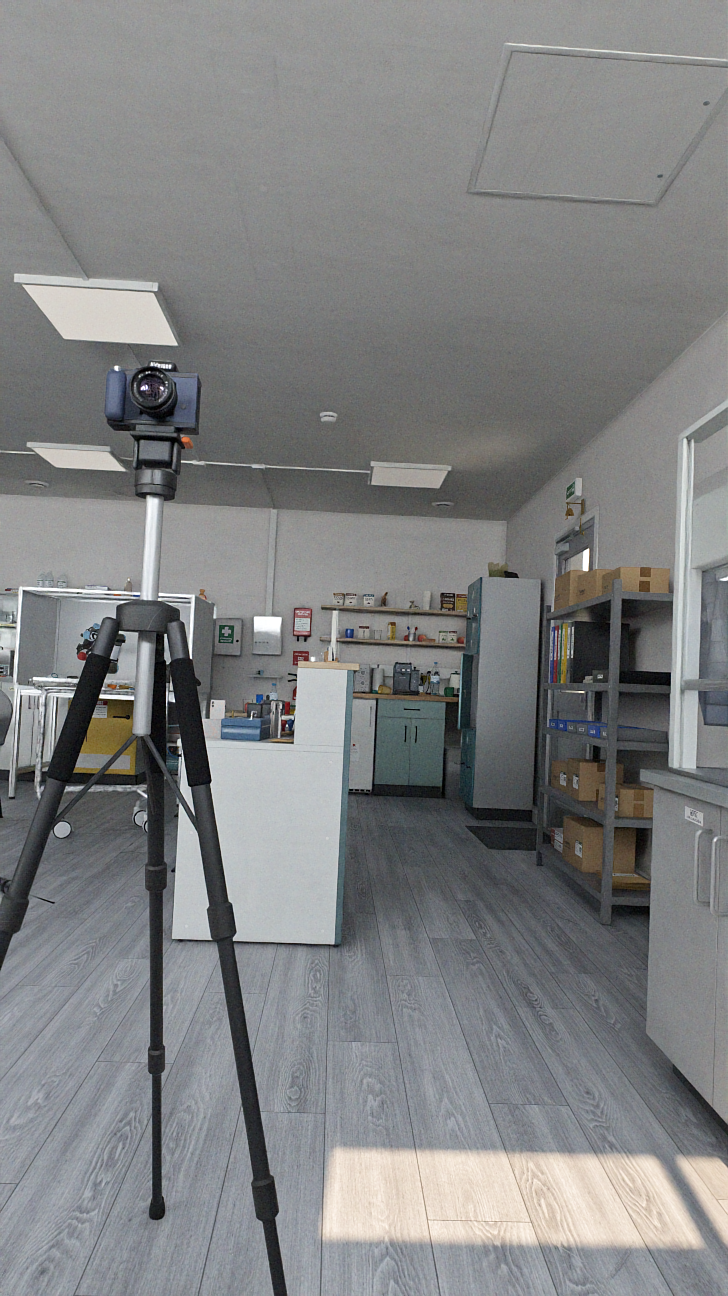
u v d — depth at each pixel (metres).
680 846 2.026
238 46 2.178
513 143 2.509
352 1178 1.643
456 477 6.495
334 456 6.057
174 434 1.190
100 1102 1.889
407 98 2.341
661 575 3.693
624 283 3.330
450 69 2.224
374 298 3.559
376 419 5.172
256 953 2.970
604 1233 1.510
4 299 3.733
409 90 2.309
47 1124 1.787
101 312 3.743
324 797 3.094
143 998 2.508
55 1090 1.934
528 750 6.323
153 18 2.098
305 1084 2.018
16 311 3.853
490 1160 1.728
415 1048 2.248
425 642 7.743
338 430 5.432
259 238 3.119
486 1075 2.109
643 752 4.237
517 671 6.344
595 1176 1.688
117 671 6.483
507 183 2.707
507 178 2.681
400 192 2.788
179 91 2.355
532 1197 1.608
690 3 1.978
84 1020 2.330
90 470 6.814
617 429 4.890
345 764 3.102
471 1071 2.128
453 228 2.990
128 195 2.878
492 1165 1.710
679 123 2.388
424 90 2.307
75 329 3.942
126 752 7.234
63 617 7.086
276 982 2.693
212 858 1.118
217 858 1.122
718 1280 1.401
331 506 7.768
